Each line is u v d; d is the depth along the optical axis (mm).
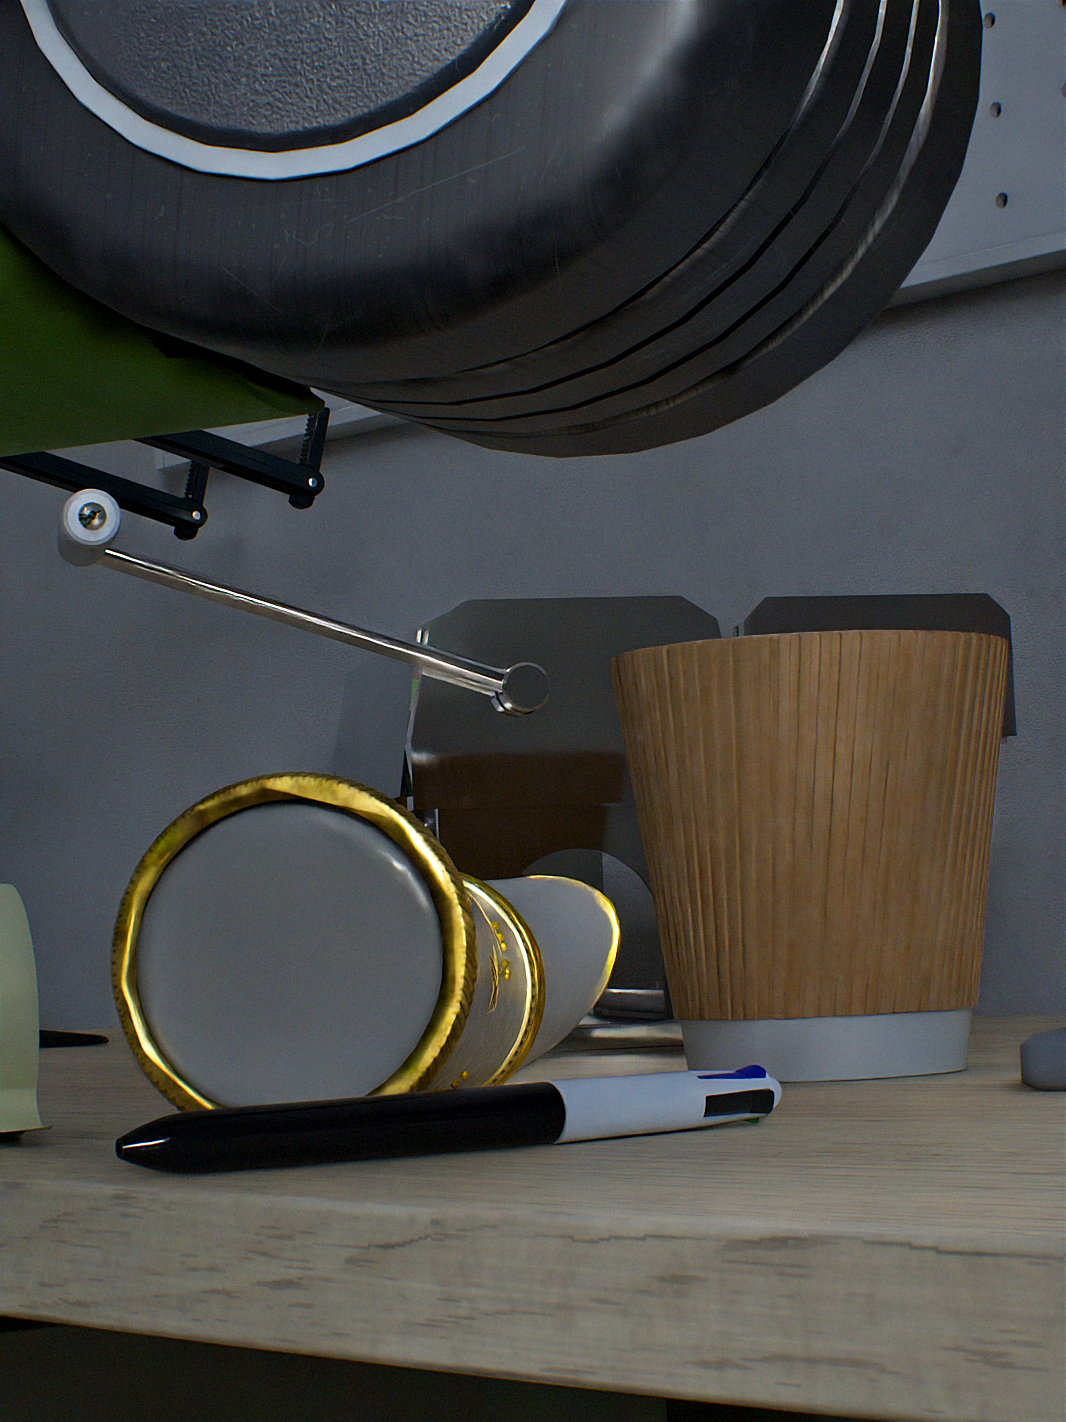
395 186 305
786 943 774
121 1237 520
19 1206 544
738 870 778
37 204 319
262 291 310
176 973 614
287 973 609
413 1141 562
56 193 318
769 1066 779
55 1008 1819
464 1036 631
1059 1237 373
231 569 1694
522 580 1515
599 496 1474
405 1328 463
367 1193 485
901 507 1332
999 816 1289
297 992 608
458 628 1025
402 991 604
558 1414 1233
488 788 1023
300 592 1647
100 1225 524
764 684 770
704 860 783
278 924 611
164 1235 510
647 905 1446
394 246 305
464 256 303
